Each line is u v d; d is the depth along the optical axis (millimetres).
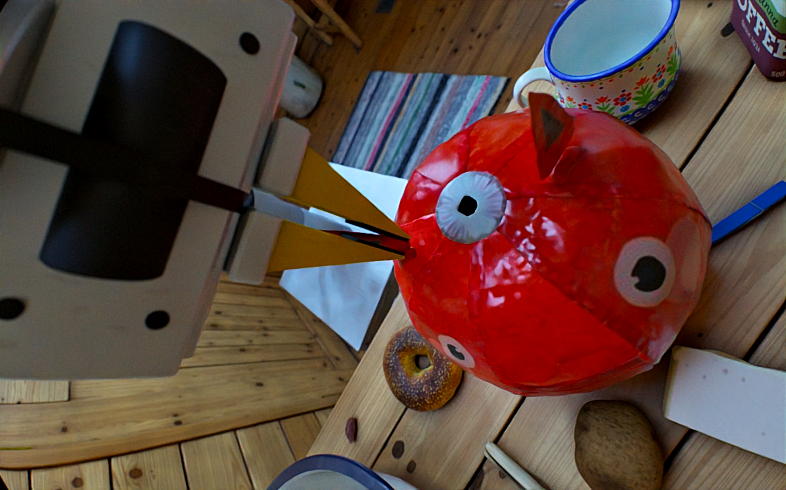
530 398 307
